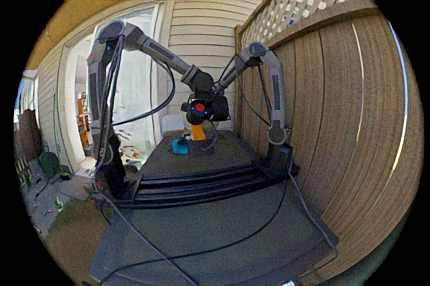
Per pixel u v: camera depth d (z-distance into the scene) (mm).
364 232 86
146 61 868
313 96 339
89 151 1439
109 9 455
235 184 325
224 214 267
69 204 454
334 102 256
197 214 264
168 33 793
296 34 307
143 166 482
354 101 184
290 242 168
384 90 78
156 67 902
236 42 903
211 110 317
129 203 242
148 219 226
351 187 189
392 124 70
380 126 109
